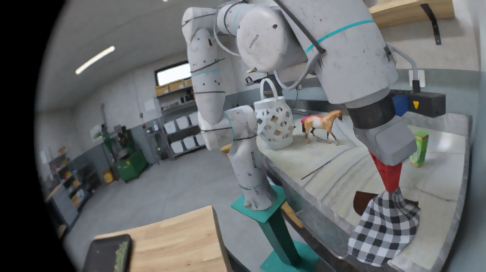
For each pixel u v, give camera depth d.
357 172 0.445
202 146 3.847
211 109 0.435
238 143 0.527
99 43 0.646
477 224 0.099
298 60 0.237
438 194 0.254
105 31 0.596
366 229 0.248
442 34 0.393
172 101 3.286
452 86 0.443
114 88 2.061
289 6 0.136
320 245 0.788
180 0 1.213
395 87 0.715
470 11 0.199
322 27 0.129
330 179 0.442
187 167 2.649
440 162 0.355
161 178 2.242
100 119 1.824
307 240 0.843
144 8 0.887
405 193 0.305
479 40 0.207
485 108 0.233
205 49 0.381
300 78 0.194
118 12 0.557
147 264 0.132
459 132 0.446
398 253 0.172
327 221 0.314
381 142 0.156
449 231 0.154
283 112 0.684
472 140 0.397
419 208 0.233
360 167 0.466
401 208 0.241
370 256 0.191
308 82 1.357
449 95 0.469
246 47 0.201
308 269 0.764
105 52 0.905
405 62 0.615
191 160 2.982
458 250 0.115
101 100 1.783
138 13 0.883
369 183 0.384
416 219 0.205
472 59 0.312
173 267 0.159
